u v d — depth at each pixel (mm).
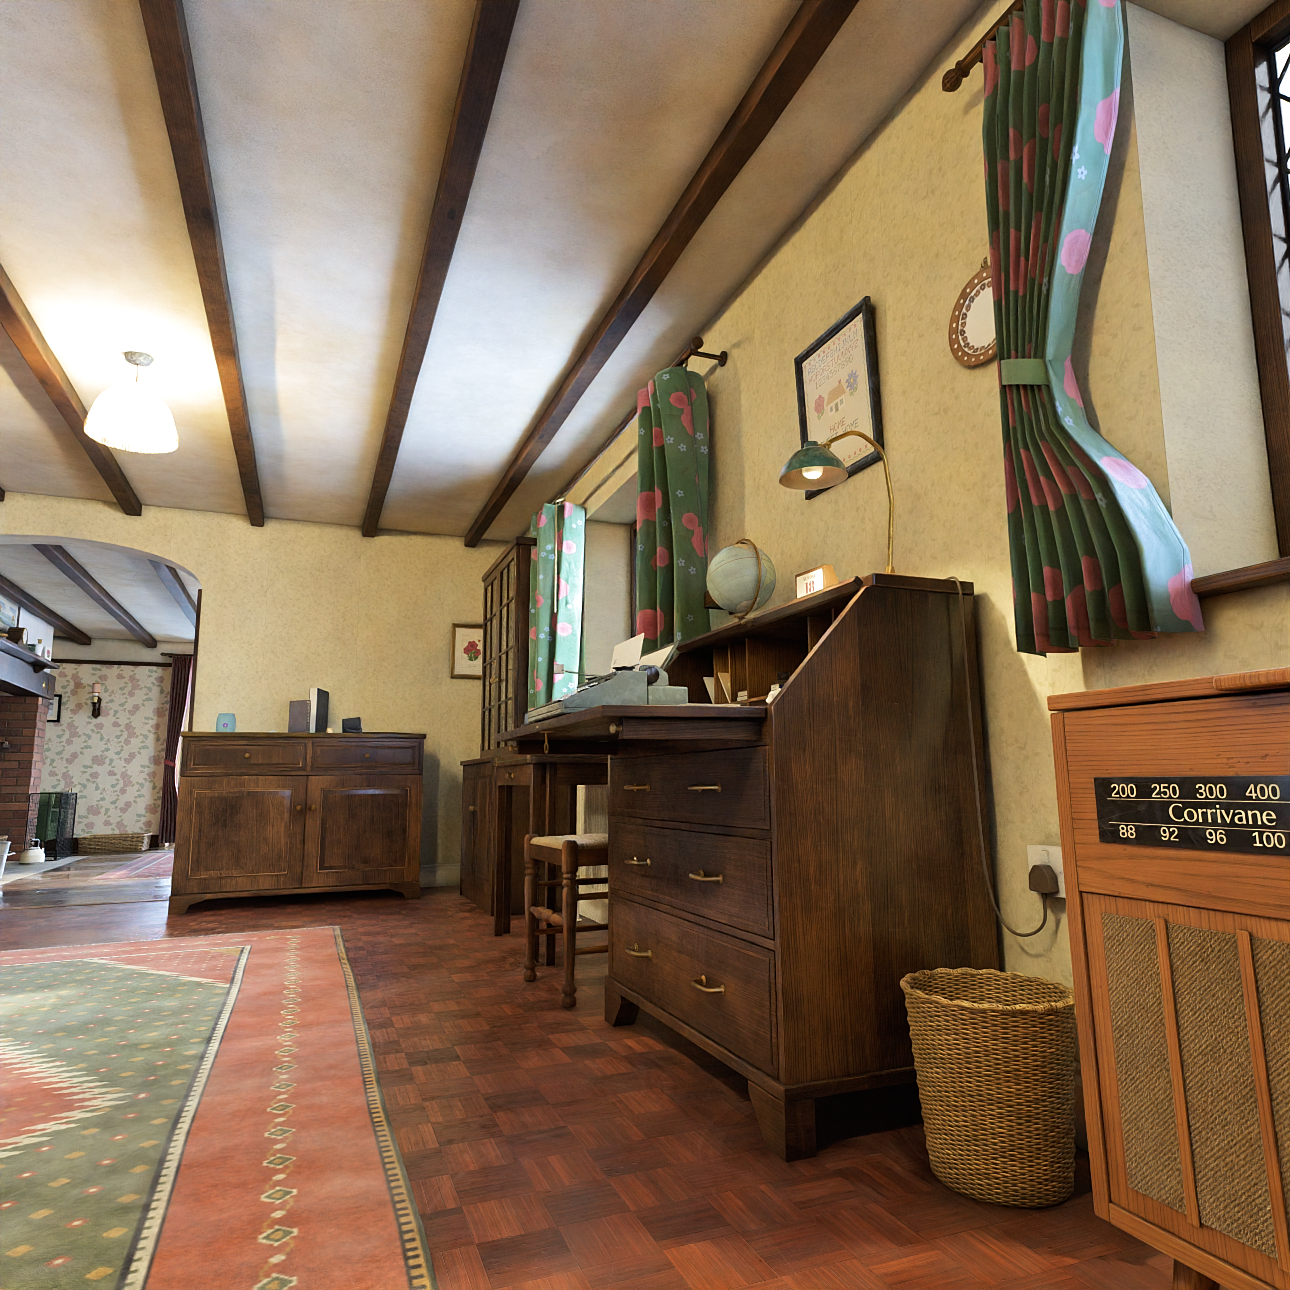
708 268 2789
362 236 2618
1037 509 1506
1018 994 1496
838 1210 1270
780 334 2612
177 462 4413
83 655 9419
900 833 1614
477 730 5605
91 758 9310
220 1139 1542
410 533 5628
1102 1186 916
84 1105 1724
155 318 3070
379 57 1987
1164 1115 858
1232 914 806
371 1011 2408
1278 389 1492
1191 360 1464
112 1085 1836
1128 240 1496
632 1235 1205
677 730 1526
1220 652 1309
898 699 1657
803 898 1519
